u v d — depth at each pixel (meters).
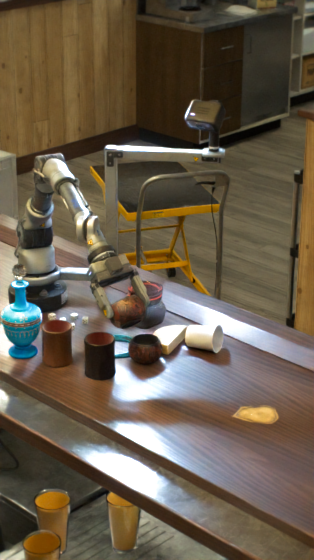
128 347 3.033
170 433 2.709
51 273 3.305
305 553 2.342
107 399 2.853
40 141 7.798
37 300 3.283
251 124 8.394
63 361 3.002
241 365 3.015
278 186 7.521
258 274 6.222
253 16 8.010
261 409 2.809
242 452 2.634
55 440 2.733
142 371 2.985
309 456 2.619
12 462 3.160
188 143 8.113
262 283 6.114
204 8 7.948
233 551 2.346
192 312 3.272
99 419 2.766
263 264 6.346
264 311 5.800
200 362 3.030
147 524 2.916
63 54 7.720
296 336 3.098
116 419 2.766
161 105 8.172
